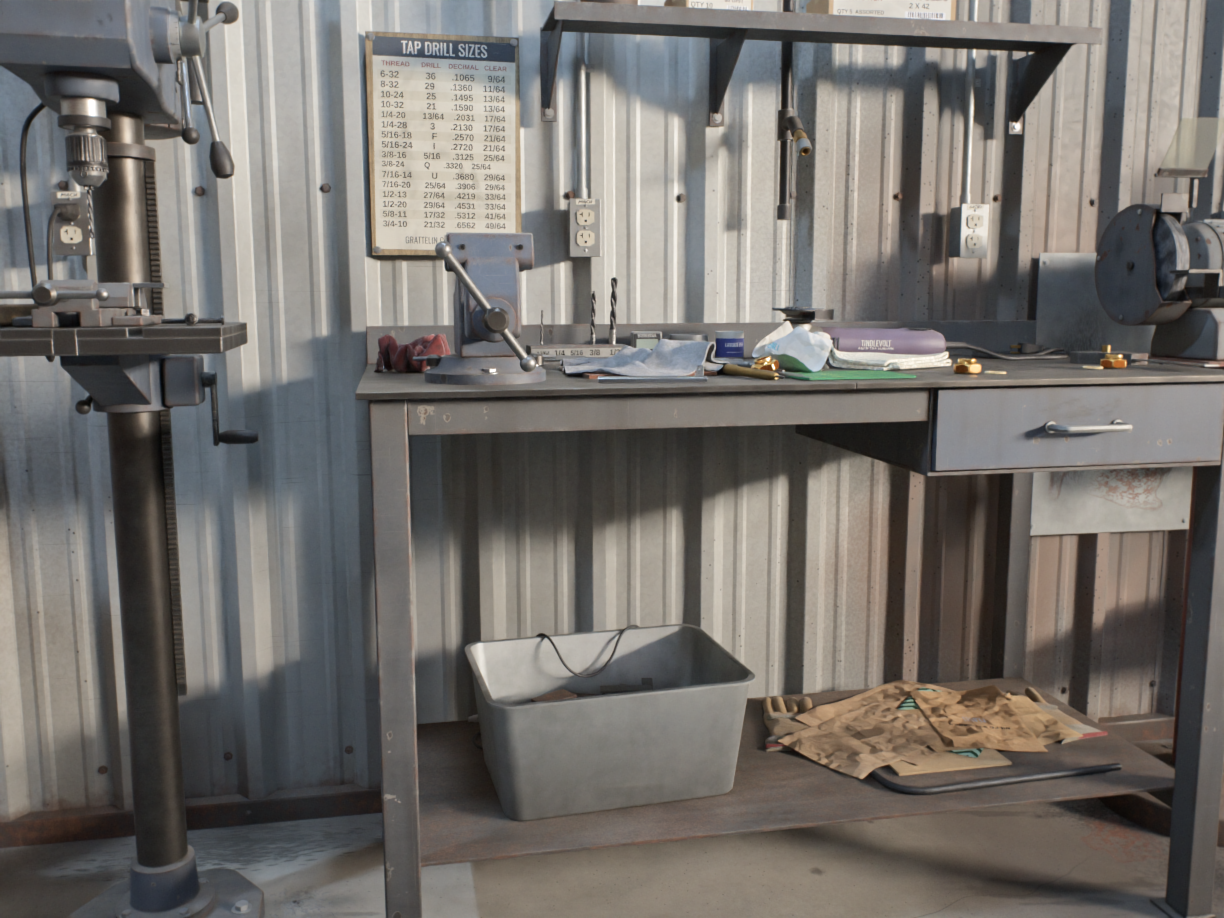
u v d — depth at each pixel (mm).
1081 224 2254
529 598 2133
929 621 2314
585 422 1421
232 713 2052
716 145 2057
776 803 1680
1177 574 2398
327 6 1913
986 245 2133
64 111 1331
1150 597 2411
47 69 1296
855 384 1459
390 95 1922
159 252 1563
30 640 1962
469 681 2131
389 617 1404
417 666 2108
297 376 1991
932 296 2212
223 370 1946
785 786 1738
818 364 1612
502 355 1476
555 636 1889
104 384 1426
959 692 2129
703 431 2128
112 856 1941
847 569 2261
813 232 2117
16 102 1840
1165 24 2232
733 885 1836
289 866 1904
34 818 1982
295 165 1941
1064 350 2254
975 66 2164
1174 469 2333
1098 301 2251
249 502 1979
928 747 1870
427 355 1666
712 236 2079
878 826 2039
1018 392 1528
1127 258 1969
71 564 1957
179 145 1897
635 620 2181
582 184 1995
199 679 2031
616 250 2075
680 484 2163
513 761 1594
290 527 2024
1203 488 1653
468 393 1359
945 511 2286
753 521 2204
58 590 1961
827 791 1720
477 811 1658
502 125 1967
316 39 1919
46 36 1249
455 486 2075
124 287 1350
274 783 2079
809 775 1778
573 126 2028
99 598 1976
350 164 1931
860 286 2180
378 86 1916
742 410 1461
